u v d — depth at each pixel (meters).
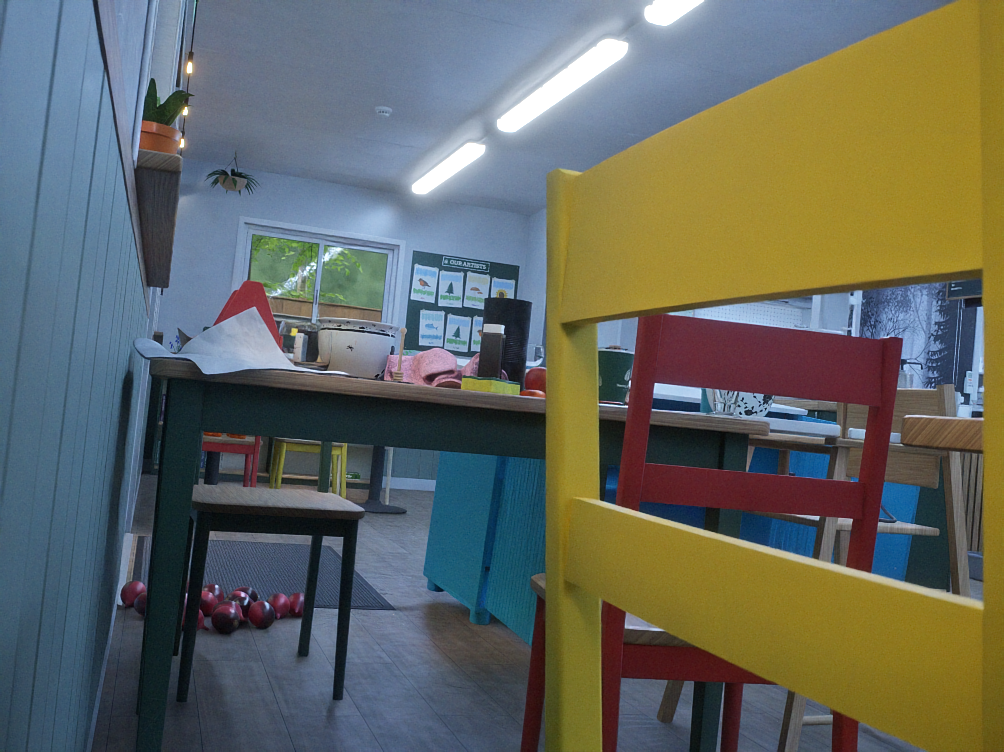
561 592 0.604
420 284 8.425
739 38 4.406
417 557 4.683
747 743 2.320
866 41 0.358
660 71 4.913
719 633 0.434
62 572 0.706
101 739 1.943
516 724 2.299
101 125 0.612
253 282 1.826
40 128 0.361
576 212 0.598
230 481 7.534
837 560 2.596
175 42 2.551
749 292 0.409
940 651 0.322
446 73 5.251
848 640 0.360
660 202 0.489
